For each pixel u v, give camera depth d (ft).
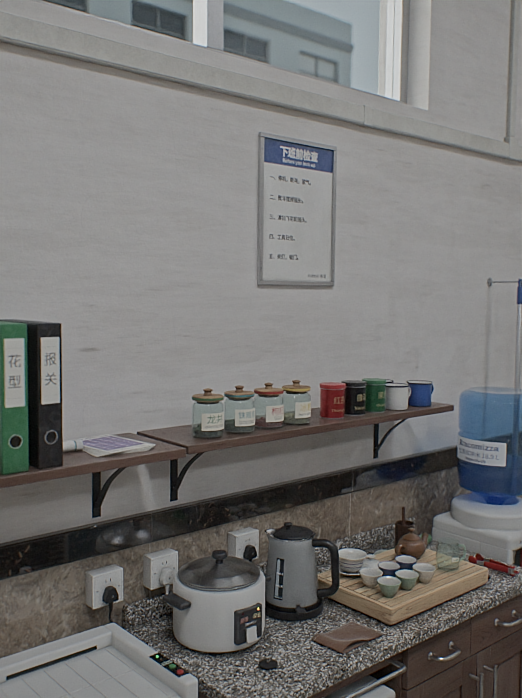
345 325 8.194
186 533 6.831
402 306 8.824
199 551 6.976
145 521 6.521
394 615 6.483
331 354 8.077
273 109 7.314
